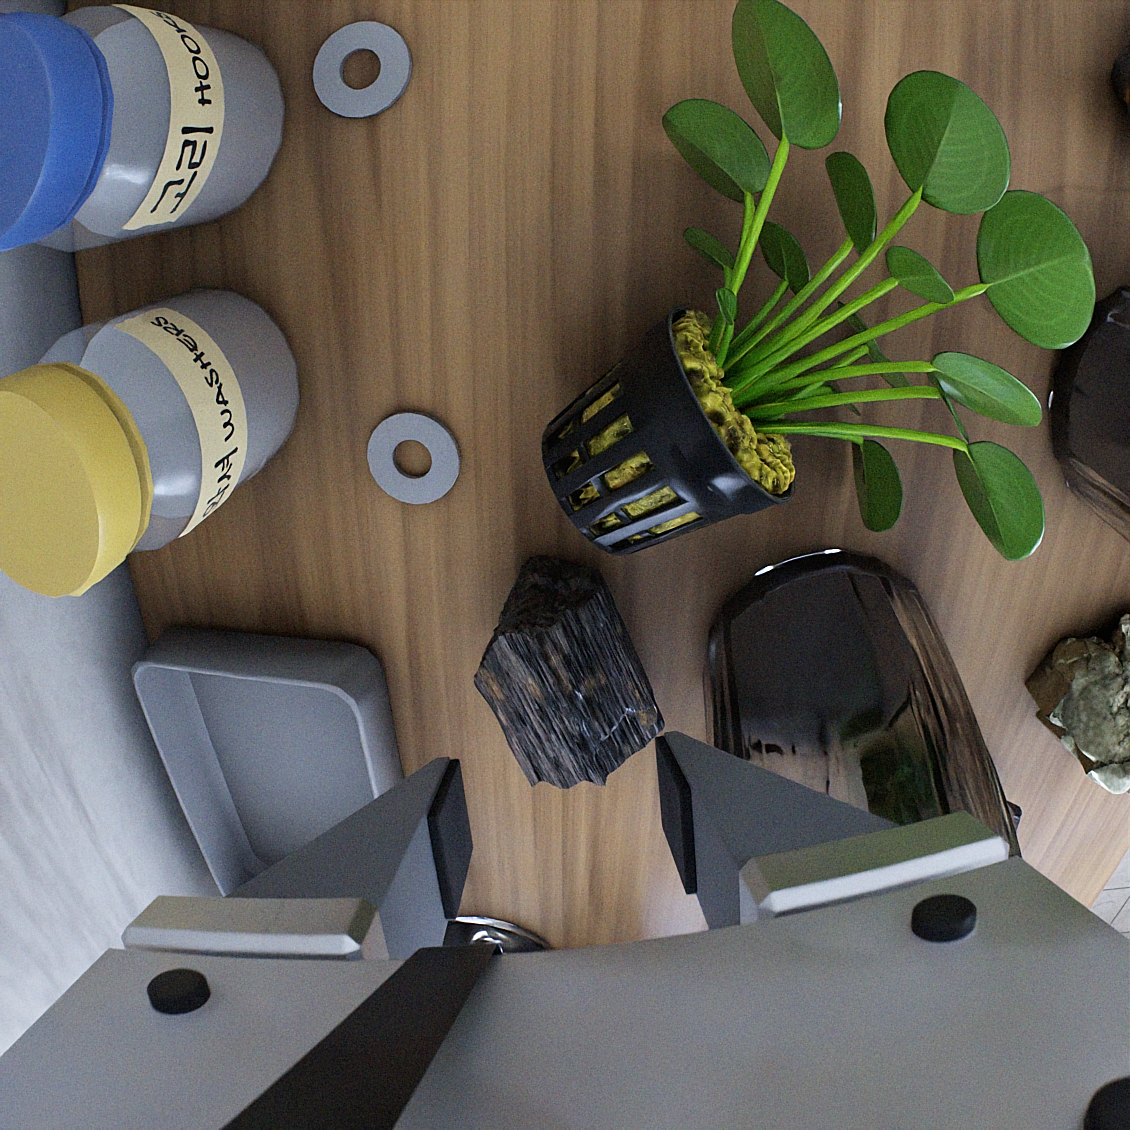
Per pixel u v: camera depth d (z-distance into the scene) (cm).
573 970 6.1
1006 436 20.4
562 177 19.3
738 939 6.2
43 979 22.1
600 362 21.6
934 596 23.2
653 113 18.1
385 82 18.4
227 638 27.4
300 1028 5.3
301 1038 5.2
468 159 19.4
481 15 17.4
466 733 28.7
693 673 25.9
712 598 24.5
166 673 28.8
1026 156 16.5
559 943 34.3
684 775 12.9
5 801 21.4
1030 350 19.1
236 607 27.8
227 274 21.9
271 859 34.6
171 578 27.8
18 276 20.3
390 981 5.2
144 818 30.1
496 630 22.3
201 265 21.9
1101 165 16.0
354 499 24.9
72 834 25.0
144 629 30.3
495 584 25.5
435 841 12.3
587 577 23.0
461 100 18.6
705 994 5.4
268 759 31.1
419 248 20.8
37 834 22.9
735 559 23.8
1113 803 25.9
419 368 22.5
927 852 7.3
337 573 26.4
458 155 19.4
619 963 6.1
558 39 17.5
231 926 7.5
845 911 6.3
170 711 29.0
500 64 18.0
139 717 30.0
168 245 21.7
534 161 19.2
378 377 22.9
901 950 5.4
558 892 32.4
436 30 17.7
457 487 24.1
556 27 17.3
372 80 18.6
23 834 22.2
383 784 27.4
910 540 22.5
